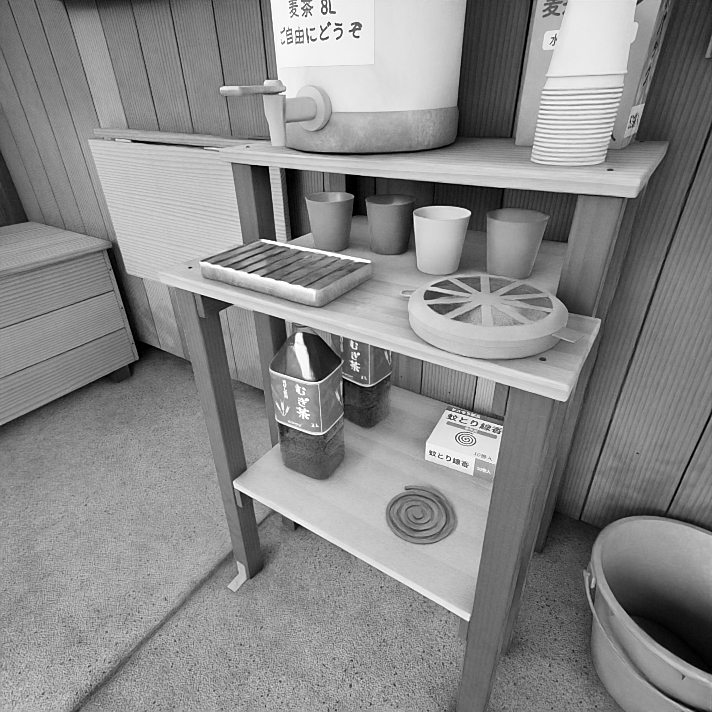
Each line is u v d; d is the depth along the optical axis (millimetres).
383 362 888
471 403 988
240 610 911
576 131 469
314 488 808
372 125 569
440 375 1001
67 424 1422
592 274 484
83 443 1345
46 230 1549
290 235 994
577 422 851
